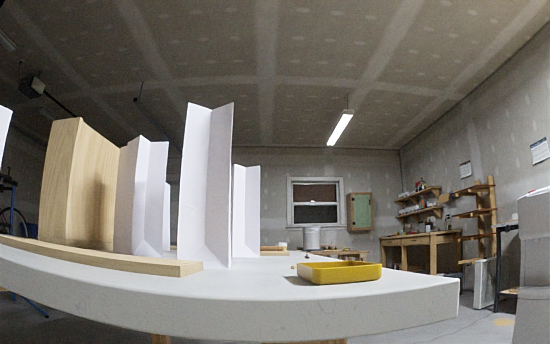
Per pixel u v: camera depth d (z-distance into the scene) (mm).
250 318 193
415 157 5219
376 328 194
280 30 2506
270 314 194
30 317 1563
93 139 632
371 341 2041
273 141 5556
